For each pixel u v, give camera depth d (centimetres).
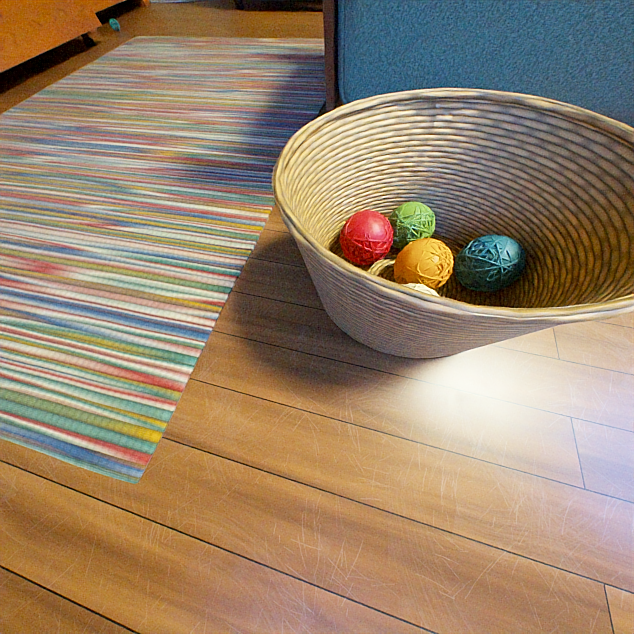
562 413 29.1
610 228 23.5
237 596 22.9
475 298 36.5
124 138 64.3
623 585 22.2
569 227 27.5
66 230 47.8
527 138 27.9
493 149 30.4
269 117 66.6
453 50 29.5
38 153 62.5
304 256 22.3
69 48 105.2
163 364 33.6
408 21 28.1
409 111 28.9
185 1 137.1
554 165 27.5
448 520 24.8
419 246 31.5
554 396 30.1
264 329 36.2
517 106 26.6
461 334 18.7
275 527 25.2
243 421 30.2
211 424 30.2
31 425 30.5
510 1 25.6
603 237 23.9
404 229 35.9
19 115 73.8
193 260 42.6
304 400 31.1
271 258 42.8
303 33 101.8
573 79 29.7
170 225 47.2
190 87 78.5
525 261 32.9
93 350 35.1
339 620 21.9
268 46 94.2
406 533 24.5
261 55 89.8
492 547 23.7
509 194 32.4
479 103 27.6
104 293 39.9
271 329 36.1
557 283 27.0
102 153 61.2
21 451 29.6
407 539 24.3
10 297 40.4
